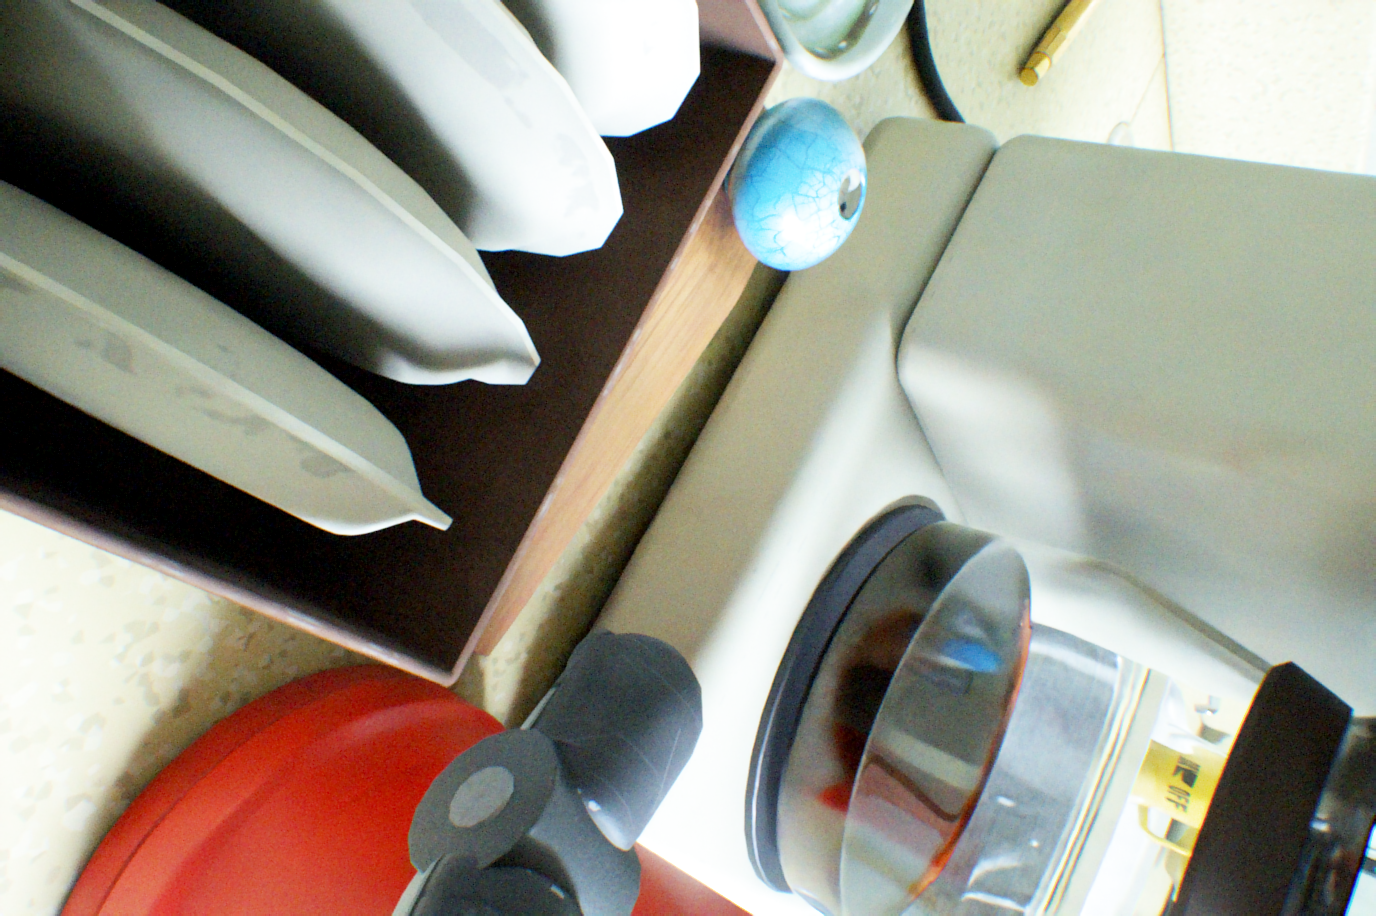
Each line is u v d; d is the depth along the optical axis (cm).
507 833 11.5
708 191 18.7
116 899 20.4
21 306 10.3
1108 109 55.2
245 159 11.2
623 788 12.4
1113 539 33.8
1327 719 27.5
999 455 32.6
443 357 14.2
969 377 30.0
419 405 19.6
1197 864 25.5
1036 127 48.5
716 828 30.8
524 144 13.6
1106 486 30.8
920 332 31.0
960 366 30.1
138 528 13.9
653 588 30.5
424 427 19.3
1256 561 30.2
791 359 32.3
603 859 12.2
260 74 11.4
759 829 32.2
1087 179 31.1
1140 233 29.6
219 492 21.0
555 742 12.5
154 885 20.2
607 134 18.9
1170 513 30.3
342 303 13.0
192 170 11.2
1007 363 29.4
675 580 30.3
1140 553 33.7
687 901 20.1
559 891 11.5
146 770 21.7
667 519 31.4
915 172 33.8
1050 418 29.1
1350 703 35.8
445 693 25.4
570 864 11.8
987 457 33.2
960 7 40.0
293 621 14.2
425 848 12.0
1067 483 32.0
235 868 20.4
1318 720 27.3
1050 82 48.5
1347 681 34.3
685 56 15.4
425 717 24.0
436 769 22.6
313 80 13.8
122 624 20.5
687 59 15.5
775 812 32.8
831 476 30.8
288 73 13.9
